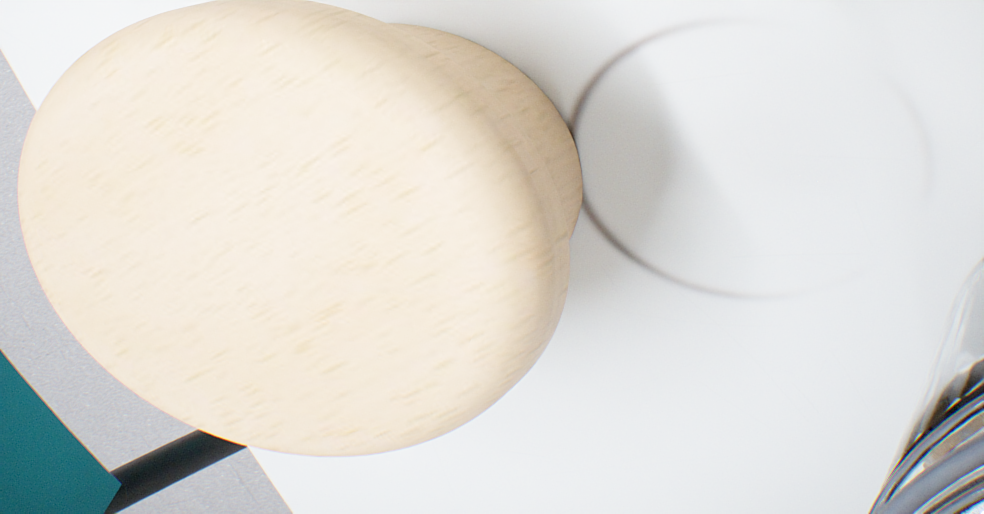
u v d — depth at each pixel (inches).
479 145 8.25
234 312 8.96
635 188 10.27
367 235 8.46
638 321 10.47
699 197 10.09
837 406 9.97
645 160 10.20
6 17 12.32
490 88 9.86
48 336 52.71
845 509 10.10
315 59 8.44
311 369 8.84
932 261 9.49
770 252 9.96
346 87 8.36
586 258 10.54
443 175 8.22
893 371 9.75
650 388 10.54
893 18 9.30
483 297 8.29
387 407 8.71
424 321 8.45
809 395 10.04
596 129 10.30
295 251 8.67
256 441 9.24
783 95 9.70
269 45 8.54
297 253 8.66
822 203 9.73
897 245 9.57
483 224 8.21
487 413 11.17
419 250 8.36
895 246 9.58
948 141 9.30
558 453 10.98
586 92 10.26
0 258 52.84
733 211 10.01
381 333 8.57
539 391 10.93
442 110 8.28
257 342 8.95
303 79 8.46
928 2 9.18
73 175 9.32
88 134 9.19
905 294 9.61
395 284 8.46
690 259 10.21
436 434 8.81
